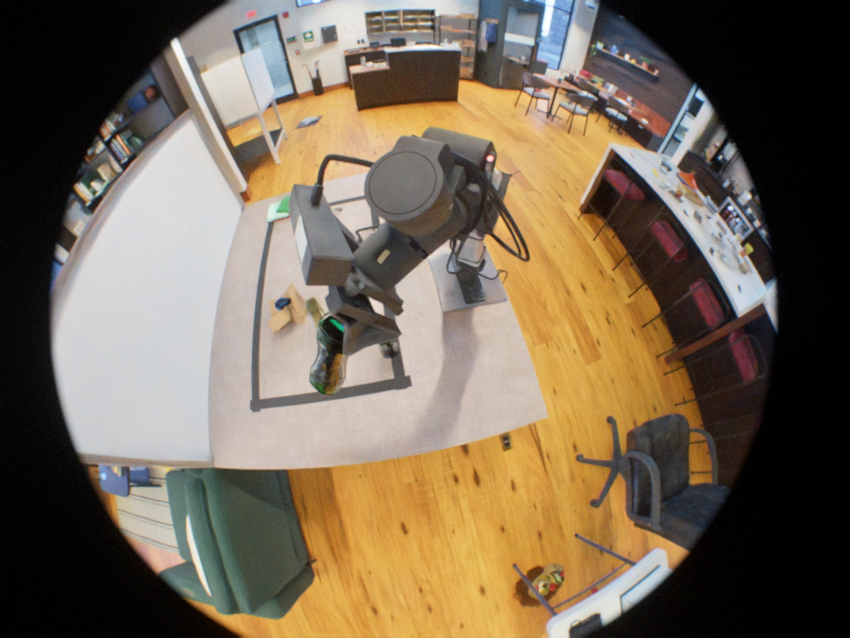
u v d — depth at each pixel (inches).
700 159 74.31
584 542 39.87
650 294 71.07
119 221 14.16
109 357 12.60
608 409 55.51
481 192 8.23
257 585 19.79
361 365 28.97
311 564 36.53
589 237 82.28
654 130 120.07
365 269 9.51
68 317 8.44
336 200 41.66
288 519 38.08
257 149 104.49
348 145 112.49
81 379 9.01
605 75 142.50
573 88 109.54
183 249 25.62
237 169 84.51
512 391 27.17
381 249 9.27
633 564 20.61
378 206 6.55
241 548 22.01
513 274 74.67
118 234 14.22
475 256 24.73
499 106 140.92
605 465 45.85
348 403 27.07
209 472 24.86
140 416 14.82
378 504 48.76
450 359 29.06
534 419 25.61
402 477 51.70
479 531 44.94
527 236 81.59
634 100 128.30
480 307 31.84
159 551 33.26
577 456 50.10
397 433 25.61
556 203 90.27
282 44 116.74
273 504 35.18
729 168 60.47
